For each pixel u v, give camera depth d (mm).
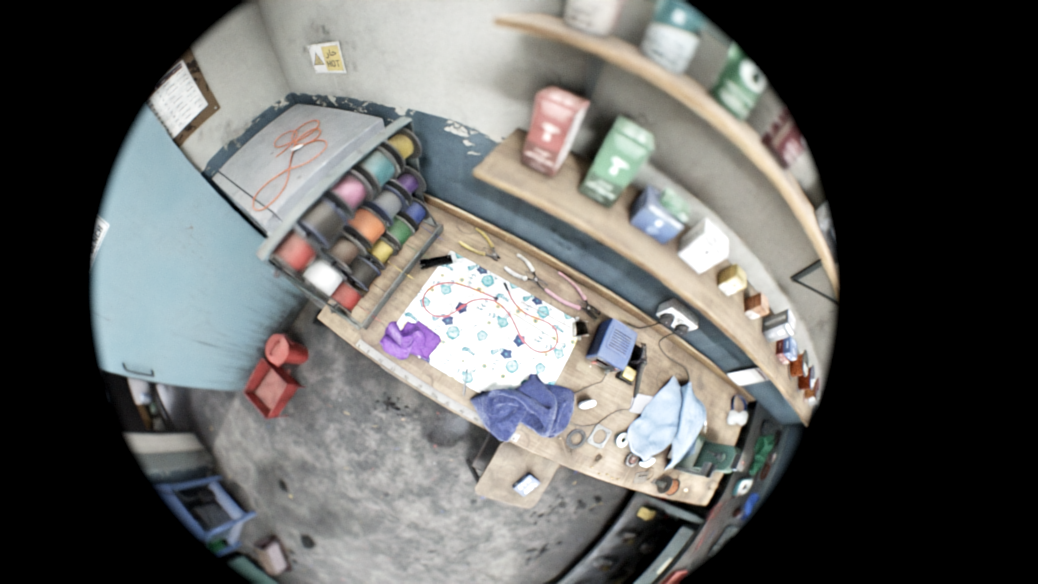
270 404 1305
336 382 1509
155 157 329
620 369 712
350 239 629
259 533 931
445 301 870
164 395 1250
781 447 462
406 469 1331
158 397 1053
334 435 1380
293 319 1608
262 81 573
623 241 418
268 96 654
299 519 1085
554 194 447
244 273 1040
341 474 1282
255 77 530
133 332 438
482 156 672
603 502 1218
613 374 791
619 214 440
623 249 414
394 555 1050
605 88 327
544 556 1056
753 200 274
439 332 833
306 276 579
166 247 545
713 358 743
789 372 304
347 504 1196
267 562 669
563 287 900
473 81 458
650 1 114
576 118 328
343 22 365
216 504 824
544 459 939
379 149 529
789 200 127
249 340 1256
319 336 1611
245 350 1247
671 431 677
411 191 731
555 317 859
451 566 1031
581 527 1147
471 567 1029
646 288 731
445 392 767
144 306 492
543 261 924
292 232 455
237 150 697
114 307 319
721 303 381
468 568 1025
